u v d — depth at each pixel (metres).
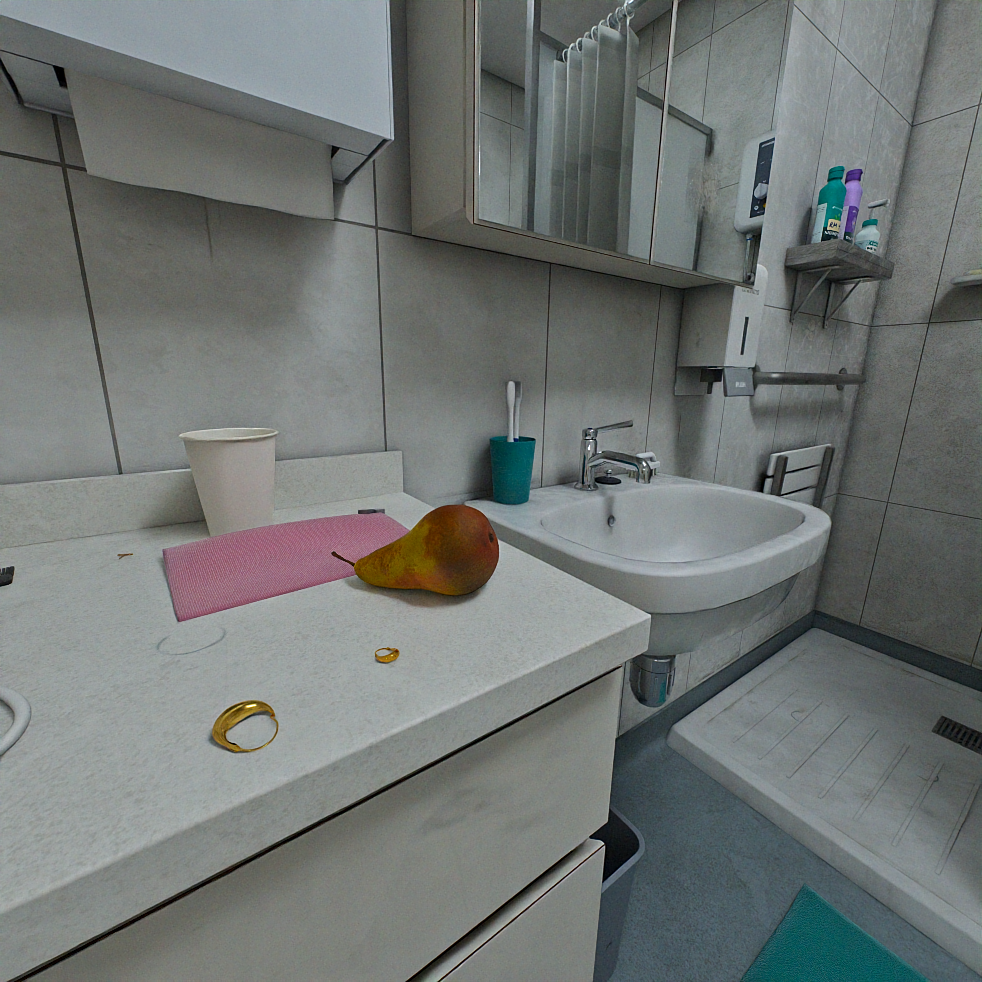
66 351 0.446
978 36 1.316
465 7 0.469
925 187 1.442
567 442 0.862
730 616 0.560
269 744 0.213
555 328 0.790
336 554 0.393
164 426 0.503
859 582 1.718
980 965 0.810
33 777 0.194
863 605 1.717
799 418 1.414
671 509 0.871
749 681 1.508
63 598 0.346
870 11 1.167
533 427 0.807
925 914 0.870
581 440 0.815
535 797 0.331
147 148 0.399
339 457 0.609
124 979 0.192
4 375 0.426
